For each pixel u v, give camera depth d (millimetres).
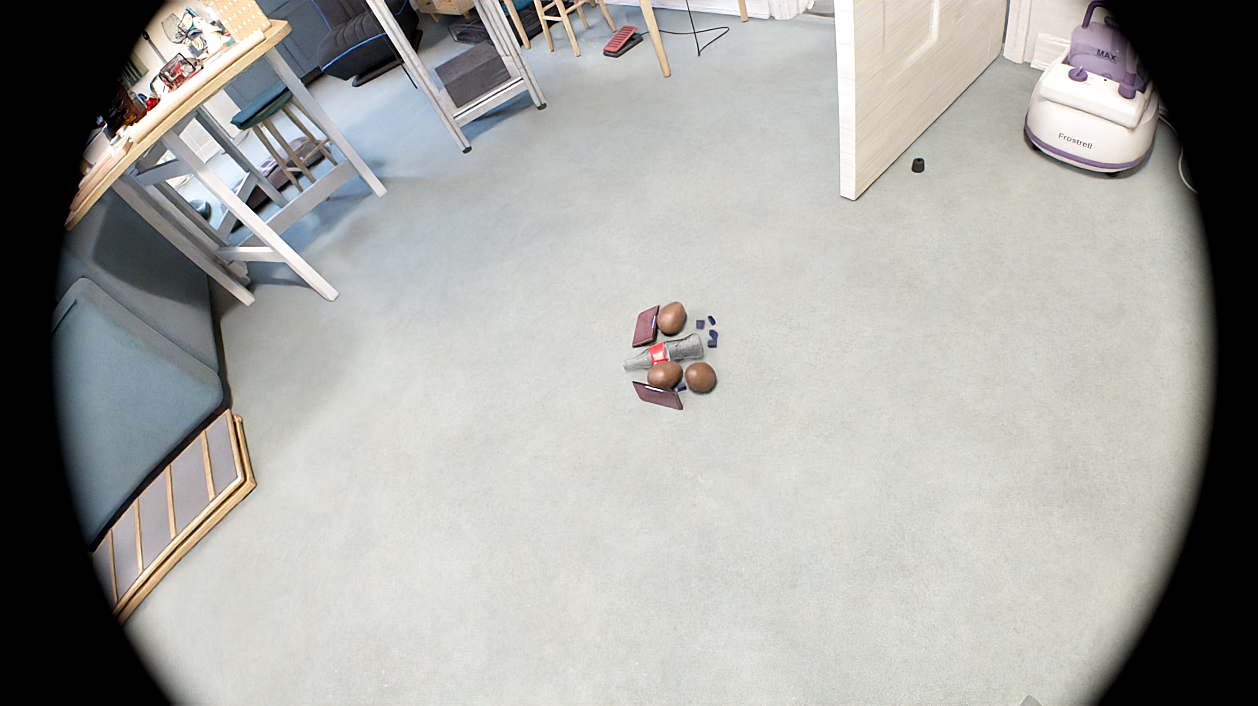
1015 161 1113
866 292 1039
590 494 970
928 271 1020
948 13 1054
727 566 820
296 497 1205
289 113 2105
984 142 1178
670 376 1015
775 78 1616
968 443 807
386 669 884
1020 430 789
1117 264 886
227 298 1983
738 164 1410
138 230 1648
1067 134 980
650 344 1136
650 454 980
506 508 1009
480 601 912
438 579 962
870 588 735
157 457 1365
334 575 1039
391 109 2620
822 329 1021
